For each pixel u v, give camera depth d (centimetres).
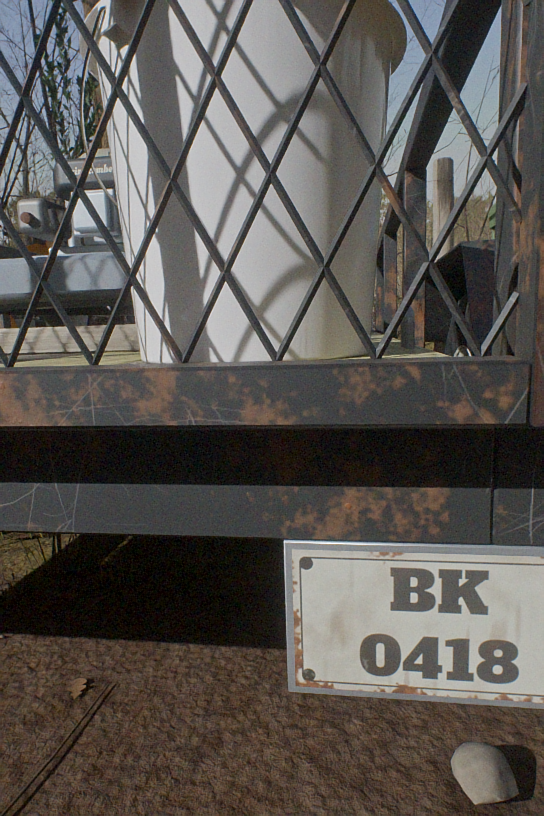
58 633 86.7
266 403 25.7
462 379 24.2
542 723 64.2
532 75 23.4
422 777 57.1
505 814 52.6
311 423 25.5
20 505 35.0
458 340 104.6
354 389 24.9
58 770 59.6
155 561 112.6
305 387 25.3
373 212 45.2
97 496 34.1
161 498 33.5
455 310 26.1
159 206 27.3
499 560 30.9
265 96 37.6
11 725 66.6
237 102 37.6
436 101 60.6
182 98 38.2
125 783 57.6
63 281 85.6
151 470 33.3
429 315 131.0
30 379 27.2
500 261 30.6
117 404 26.8
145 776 58.4
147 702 69.8
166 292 42.6
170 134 39.2
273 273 40.4
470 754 54.9
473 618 31.7
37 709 69.2
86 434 33.6
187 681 73.6
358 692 33.5
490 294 70.5
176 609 93.1
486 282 71.4
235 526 33.0
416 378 24.5
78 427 27.4
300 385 25.3
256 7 36.4
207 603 94.7
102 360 54.6
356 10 39.2
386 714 66.3
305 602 33.1
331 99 39.2
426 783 56.3
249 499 32.7
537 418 24.0
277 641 82.5
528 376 23.8
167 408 26.4
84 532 34.6
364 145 25.4
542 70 22.1
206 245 27.4
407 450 30.8
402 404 24.7
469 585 31.4
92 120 651.7
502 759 54.8
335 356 44.0
